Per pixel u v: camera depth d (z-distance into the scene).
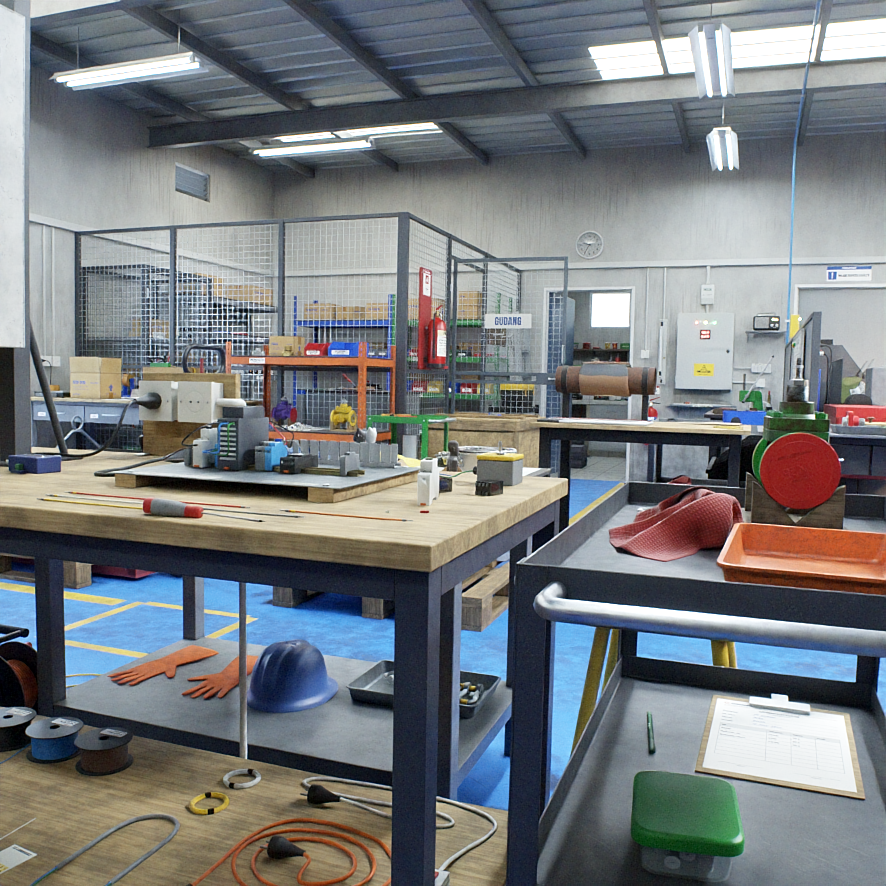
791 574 0.838
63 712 2.085
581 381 4.283
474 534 1.018
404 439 6.106
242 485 1.336
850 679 2.972
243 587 1.769
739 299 8.585
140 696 2.164
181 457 1.591
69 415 6.554
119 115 7.761
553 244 9.201
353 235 10.005
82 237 7.413
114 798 1.590
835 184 8.208
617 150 8.904
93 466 1.567
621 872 0.957
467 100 7.056
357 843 1.452
